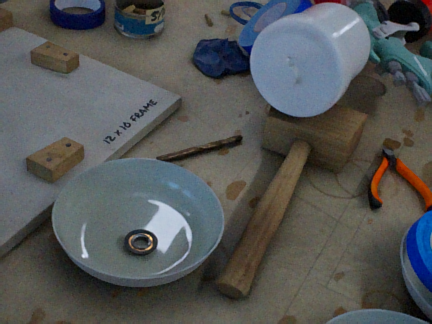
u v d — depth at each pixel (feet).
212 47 3.477
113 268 2.274
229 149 2.900
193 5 3.979
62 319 2.101
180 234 2.440
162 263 2.318
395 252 2.515
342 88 2.593
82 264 2.126
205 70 3.360
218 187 2.692
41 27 3.555
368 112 3.268
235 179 2.744
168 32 3.676
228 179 2.739
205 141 2.926
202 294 2.246
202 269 2.334
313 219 2.607
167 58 3.453
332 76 2.570
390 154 2.946
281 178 2.616
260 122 3.091
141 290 2.228
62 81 3.063
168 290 2.243
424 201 2.775
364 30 2.798
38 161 2.490
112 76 3.147
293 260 2.420
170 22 3.773
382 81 3.525
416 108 3.350
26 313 2.103
